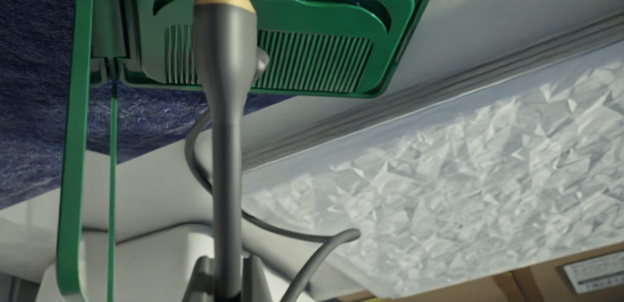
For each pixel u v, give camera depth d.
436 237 0.339
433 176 0.271
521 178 0.282
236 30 0.072
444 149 0.250
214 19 0.071
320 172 0.257
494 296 0.759
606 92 0.224
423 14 0.197
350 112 0.240
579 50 0.202
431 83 0.228
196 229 0.313
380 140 0.238
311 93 0.215
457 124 0.233
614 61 0.207
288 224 0.302
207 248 0.309
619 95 0.226
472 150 0.253
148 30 0.178
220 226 0.078
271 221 0.297
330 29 0.186
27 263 0.348
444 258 0.372
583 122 0.242
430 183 0.277
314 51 0.196
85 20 0.133
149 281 0.302
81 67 0.125
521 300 0.792
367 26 0.186
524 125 0.239
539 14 0.202
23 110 0.214
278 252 0.372
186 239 0.308
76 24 0.132
